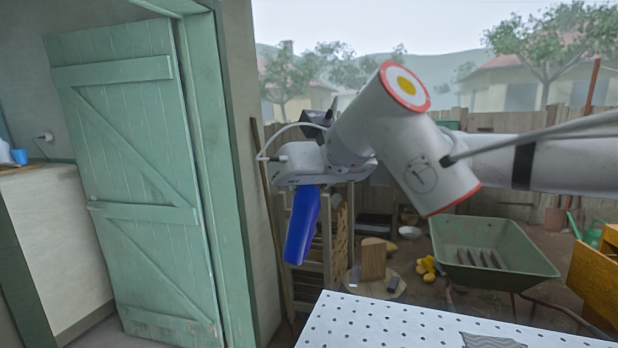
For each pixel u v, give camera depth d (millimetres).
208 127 1350
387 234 3229
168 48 1265
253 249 1598
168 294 1718
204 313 1677
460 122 3377
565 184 325
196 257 1570
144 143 1450
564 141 326
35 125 1957
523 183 349
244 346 1696
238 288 1580
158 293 1741
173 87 1313
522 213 3409
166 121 1376
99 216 1668
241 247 1491
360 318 831
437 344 731
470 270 1631
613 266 1281
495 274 1598
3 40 1826
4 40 1823
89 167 1605
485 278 1648
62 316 1818
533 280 1550
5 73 1906
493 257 2005
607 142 304
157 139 1420
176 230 1555
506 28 8087
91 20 1570
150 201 1549
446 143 322
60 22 1642
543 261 1650
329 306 886
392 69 332
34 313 642
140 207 1557
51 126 1910
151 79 1313
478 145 373
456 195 303
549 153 327
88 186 1649
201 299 1652
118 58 1352
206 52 1246
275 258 1881
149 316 1798
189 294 1668
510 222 2182
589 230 2674
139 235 1646
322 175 468
